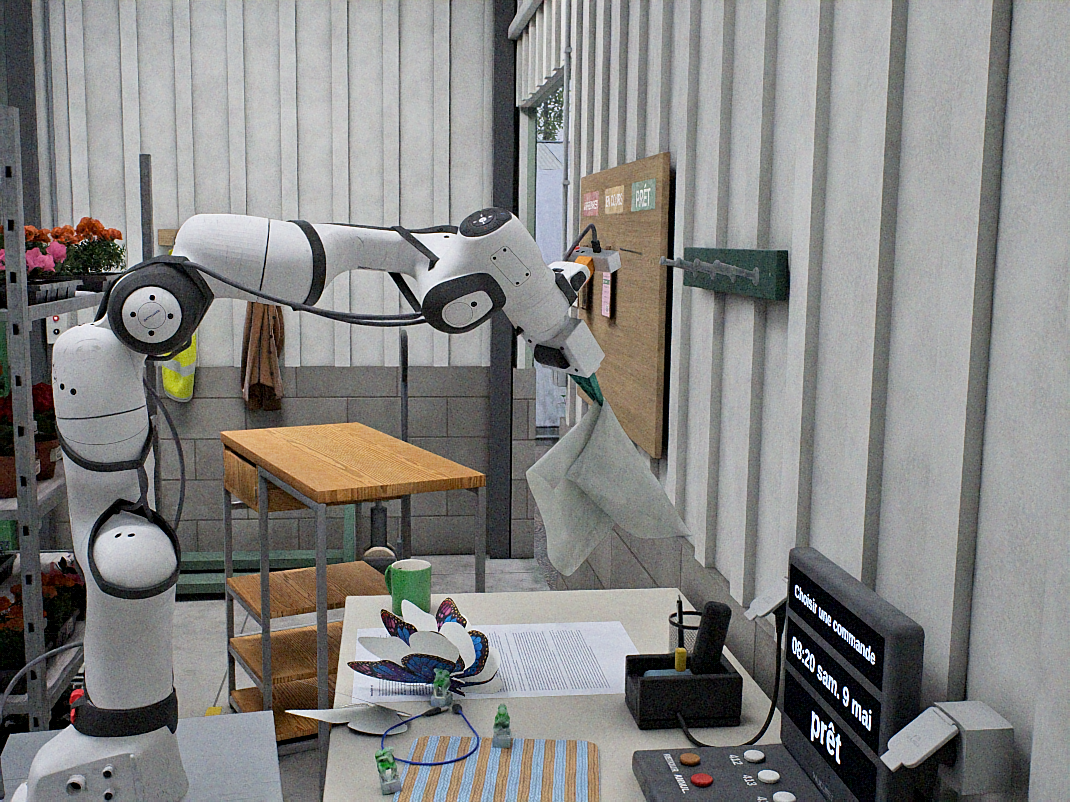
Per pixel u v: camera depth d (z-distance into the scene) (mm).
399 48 5641
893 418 1487
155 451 3668
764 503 2000
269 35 5555
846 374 1639
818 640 1450
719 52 2181
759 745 1592
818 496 1748
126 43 5457
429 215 5774
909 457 1441
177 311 1369
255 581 3919
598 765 1596
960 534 1275
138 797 1472
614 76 3190
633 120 2946
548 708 1795
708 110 2337
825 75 1689
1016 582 1195
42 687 2425
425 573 2213
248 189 5644
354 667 1852
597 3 3561
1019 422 1189
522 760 1609
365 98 5654
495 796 1503
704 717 1728
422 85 5680
